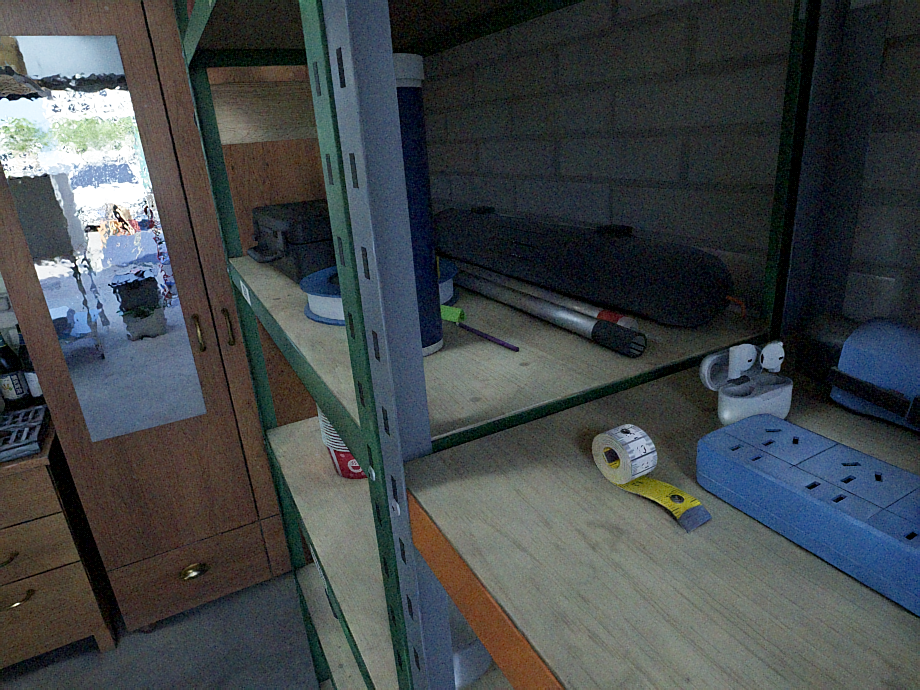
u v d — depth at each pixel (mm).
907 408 348
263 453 1897
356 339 374
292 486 1081
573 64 800
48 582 1700
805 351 416
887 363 364
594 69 766
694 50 628
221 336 1732
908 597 238
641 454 331
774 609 250
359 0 297
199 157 1573
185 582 1892
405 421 381
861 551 252
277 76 1609
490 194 1079
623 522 312
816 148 502
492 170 1052
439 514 330
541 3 805
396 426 339
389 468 372
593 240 664
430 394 485
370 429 394
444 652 458
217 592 1956
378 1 301
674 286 554
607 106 761
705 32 608
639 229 762
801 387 448
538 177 936
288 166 1689
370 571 853
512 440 403
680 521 303
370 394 377
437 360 557
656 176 714
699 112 637
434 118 1211
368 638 737
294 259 879
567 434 406
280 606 2007
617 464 347
